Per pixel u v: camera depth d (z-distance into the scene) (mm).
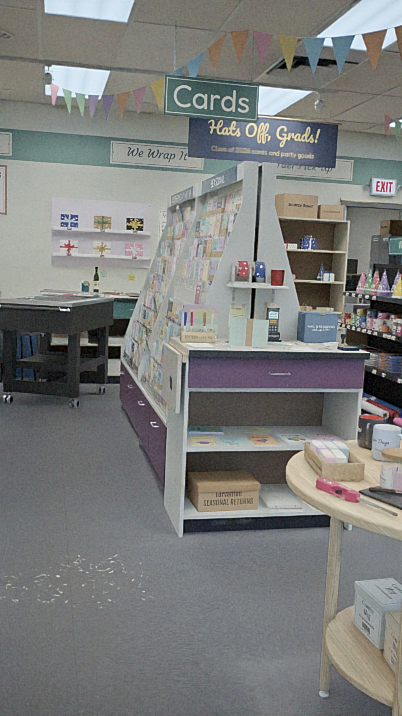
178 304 4456
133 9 4432
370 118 7469
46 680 2191
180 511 3348
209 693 2163
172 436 3570
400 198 8471
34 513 3591
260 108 7139
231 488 3429
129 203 7792
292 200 7822
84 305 6058
